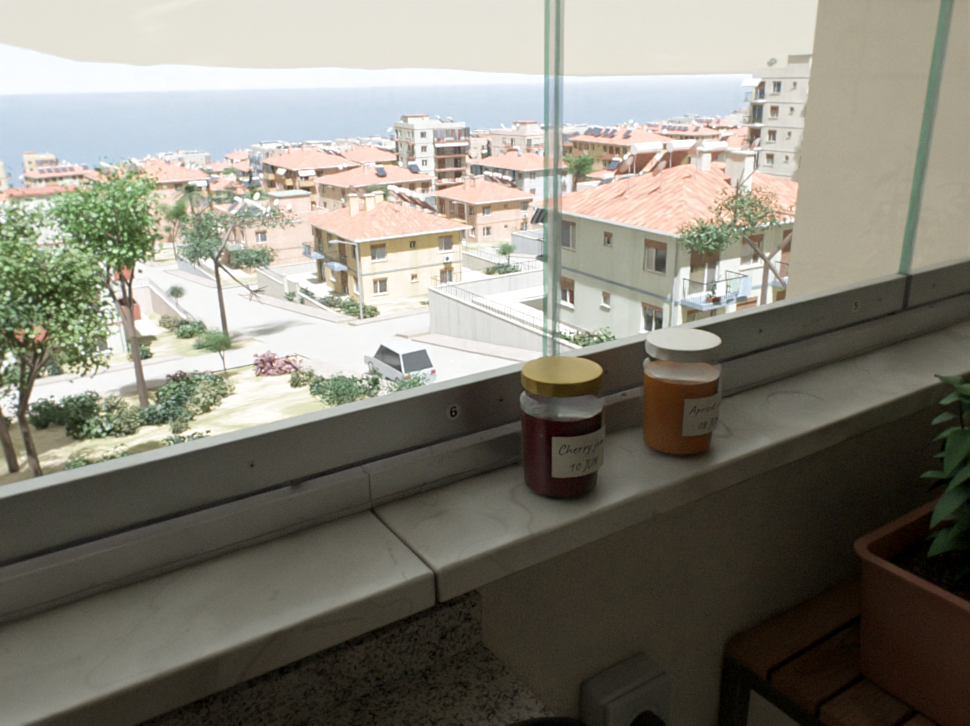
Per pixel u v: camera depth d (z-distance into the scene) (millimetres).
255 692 575
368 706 622
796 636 934
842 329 1002
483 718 608
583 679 812
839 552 1028
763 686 895
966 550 823
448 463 698
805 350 943
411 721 606
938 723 801
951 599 744
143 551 570
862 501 1025
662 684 810
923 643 789
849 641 924
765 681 892
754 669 899
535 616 747
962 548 797
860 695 844
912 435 1050
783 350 930
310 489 632
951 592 810
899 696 831
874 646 841
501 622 725
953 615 753
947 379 787
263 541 620
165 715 548
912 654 804
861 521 1038
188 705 557
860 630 860
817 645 933
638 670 820
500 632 727
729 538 885
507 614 726
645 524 799
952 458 751
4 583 524
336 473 657
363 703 625
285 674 586
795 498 937
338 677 612
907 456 1058
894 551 868
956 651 761
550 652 773
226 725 569
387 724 604
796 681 865
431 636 653
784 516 934
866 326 1012
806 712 850
